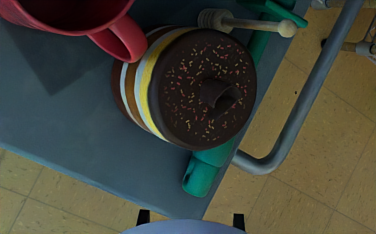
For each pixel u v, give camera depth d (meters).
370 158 1.746
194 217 0.478
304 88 0.528
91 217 1.311
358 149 1.711
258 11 0.449
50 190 1.248
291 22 0.351
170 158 0.454
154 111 0.354
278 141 0.525
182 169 0.462
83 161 0.417
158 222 0.188
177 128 0.363
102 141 0.422
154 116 0.356
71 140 0.409
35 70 0.386
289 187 1.602
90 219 1.311
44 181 1.237
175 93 0.357
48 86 0.393
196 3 0.438
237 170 1.497
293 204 1.623
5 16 0.341
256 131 1.502
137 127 0.434
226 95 0.362
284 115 1.540
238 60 0.376
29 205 1.231
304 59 1.535
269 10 0.425
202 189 0.446
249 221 1.553
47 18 0.379
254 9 0.448
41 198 1.241
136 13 0.415
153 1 0.420
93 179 0.424
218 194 1.481
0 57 0.373
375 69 1.679
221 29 0.423
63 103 0.401
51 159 0.405
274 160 0.519
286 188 1.597
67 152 0.410
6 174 1.192
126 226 1.362
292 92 1.537
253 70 0.384
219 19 0.421
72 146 0.411
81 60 0.401
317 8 1.311
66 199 1.271
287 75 1.517
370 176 1.763
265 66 0.483
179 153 0.458
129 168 0.438
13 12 0.299
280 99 1.521
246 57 0.379
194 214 0.477
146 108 0.362
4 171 1.189
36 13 0.374
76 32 0.295
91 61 0.405
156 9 0.422
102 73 0.411
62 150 0.408
